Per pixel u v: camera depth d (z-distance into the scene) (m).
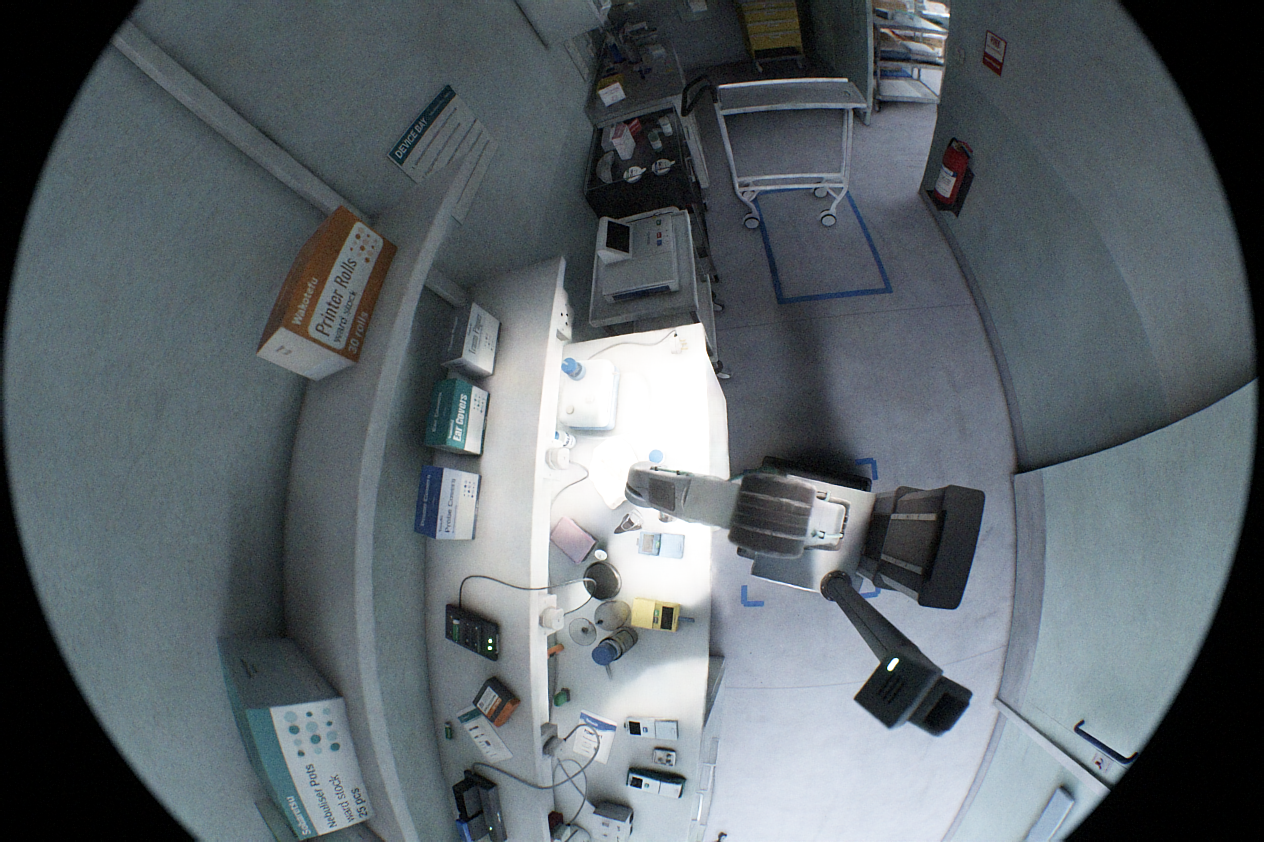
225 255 0.289
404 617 0.550
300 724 0.153
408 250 0.423
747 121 2.582
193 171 0.185
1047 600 0.623
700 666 0.742
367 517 0.301
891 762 0.796
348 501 0.302
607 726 0.736
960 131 1.034
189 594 0.170
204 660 0.141
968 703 0.130
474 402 0.663
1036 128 0.496
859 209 1.921
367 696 0.220
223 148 0.226
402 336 0.376
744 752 1.152
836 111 2.278
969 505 0.400
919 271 1.648
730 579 1.563
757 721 1.215
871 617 0.418
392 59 0.524
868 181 1.956
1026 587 0.807
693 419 0.984
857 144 2.087
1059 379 0.787
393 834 0.127
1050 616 0.562
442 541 0.640
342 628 0.254
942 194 1.335
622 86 1.804
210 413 0.278
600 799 0.628
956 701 0.137
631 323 2.124
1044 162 0.547
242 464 0.322
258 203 0.330
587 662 0.842
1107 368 0.476
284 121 0.326
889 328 1.642
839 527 0.548
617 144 1.481
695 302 1.220
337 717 0.202
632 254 1.321
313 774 0.121
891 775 0.747
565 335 0.802
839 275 1.848
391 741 0.380
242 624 0.238
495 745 0.435
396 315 0.370
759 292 2.009
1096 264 0.451
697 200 2.036
